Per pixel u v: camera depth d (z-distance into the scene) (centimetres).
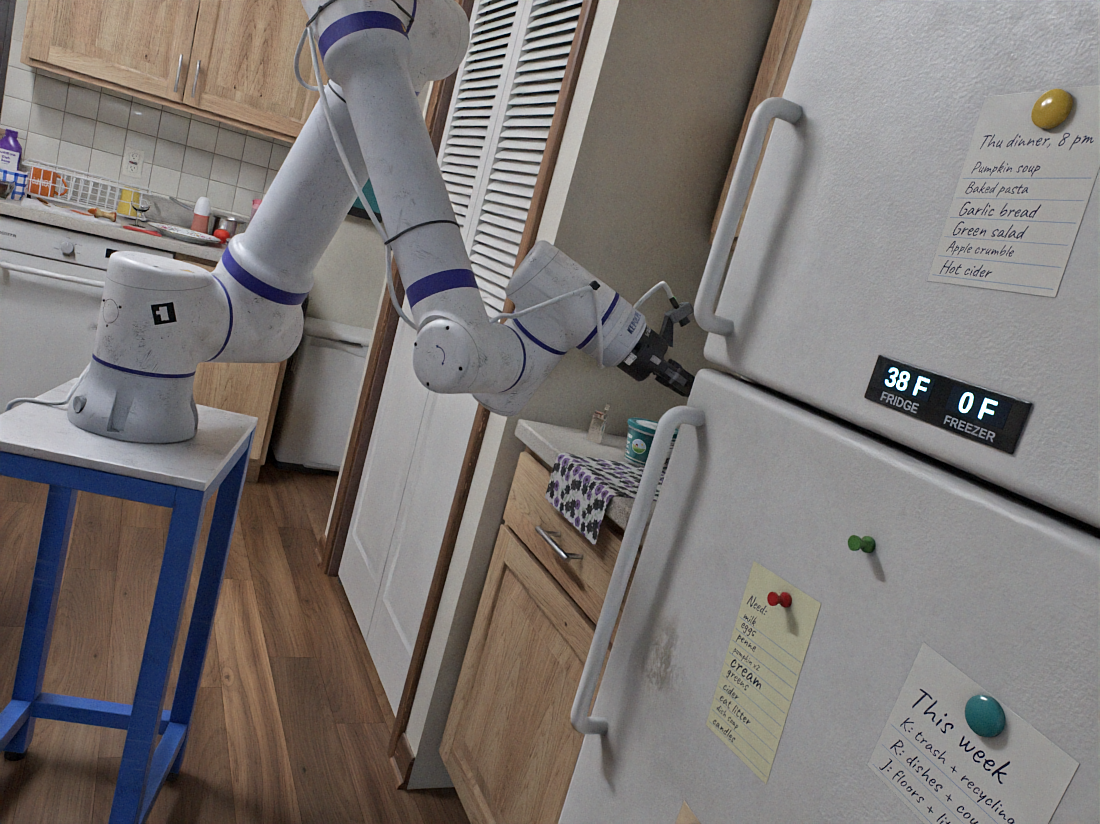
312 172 143.5
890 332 84.8
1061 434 68.2
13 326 304.3
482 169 231.9
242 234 155.0
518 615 172.4
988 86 79.4
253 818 180.2
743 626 96.5
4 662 207.4
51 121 342.9
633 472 164.4
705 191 188.6
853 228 91.4
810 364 93.8
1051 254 71.3
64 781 176.5
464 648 197.0
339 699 228.6
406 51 124.6
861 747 80.2
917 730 75.3
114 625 234.1
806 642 88.0
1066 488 67.2
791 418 95.1
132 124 353.9
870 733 79.6
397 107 119.8
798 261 98.1
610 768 115.0
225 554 174.6
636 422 171.4
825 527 88.2
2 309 301.5
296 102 346.2
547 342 125.1
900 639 78.3
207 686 219.0
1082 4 72.6
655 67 175.8
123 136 353.9
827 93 98.3
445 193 120.8
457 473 214.0
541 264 121.4
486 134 233.5
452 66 143.1
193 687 180.0
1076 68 72.1
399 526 246.3
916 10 88.6
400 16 125.2
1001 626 70.1
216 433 156.9
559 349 126.8
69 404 144.2
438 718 199.6
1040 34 75.6
